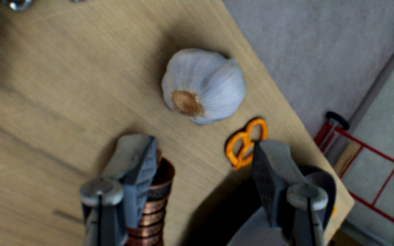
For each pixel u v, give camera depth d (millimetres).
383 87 2929
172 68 206
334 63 2278
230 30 263
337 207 650
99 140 206
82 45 176
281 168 104
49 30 157
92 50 182
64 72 172
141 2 196
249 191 337
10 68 144
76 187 202
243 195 334
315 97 2253
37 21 149
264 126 339
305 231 75
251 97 315
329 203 486
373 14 2461
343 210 691
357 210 2412
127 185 82
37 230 182
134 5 193
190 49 217
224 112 215
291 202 88
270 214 97
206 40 249
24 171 166
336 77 2377
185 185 289
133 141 105
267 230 442
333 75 2331
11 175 159
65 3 159
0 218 157
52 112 173
